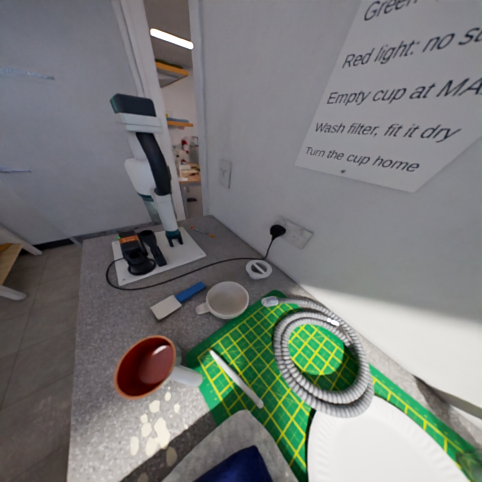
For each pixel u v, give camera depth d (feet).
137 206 4.960
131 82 3.072
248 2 0.906
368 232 0.894
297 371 0.945
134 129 0.808
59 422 2.219
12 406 2.305
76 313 3.468
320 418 0.806
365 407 0.820
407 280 0.839
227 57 1.170
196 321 1.193
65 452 2.024
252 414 0.816
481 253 0.610
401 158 0.669
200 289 1.391
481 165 0.536
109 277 1.465
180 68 3.730
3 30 2.153
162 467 0.673
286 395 0.887
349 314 1.236
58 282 4.076
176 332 1.119
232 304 1.305
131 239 1.661
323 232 1.125
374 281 0.979
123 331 1.097
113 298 1.295
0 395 2.385
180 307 1.276
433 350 0.875
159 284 1.436
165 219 1.481
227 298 1.348
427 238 0.713
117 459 0.680
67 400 2.396
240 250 1.955
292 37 0.808
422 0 0.496
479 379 0.768
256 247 1.963
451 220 0.636
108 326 1.116
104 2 2.373
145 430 0.750
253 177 1.480
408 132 0.626
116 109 0.849
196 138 14.538
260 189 1.470
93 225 4.677
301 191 1.132
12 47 2.263
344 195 0.916
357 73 0.671
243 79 1.138
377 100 0.657
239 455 0.620
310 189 1.070
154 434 0.743
